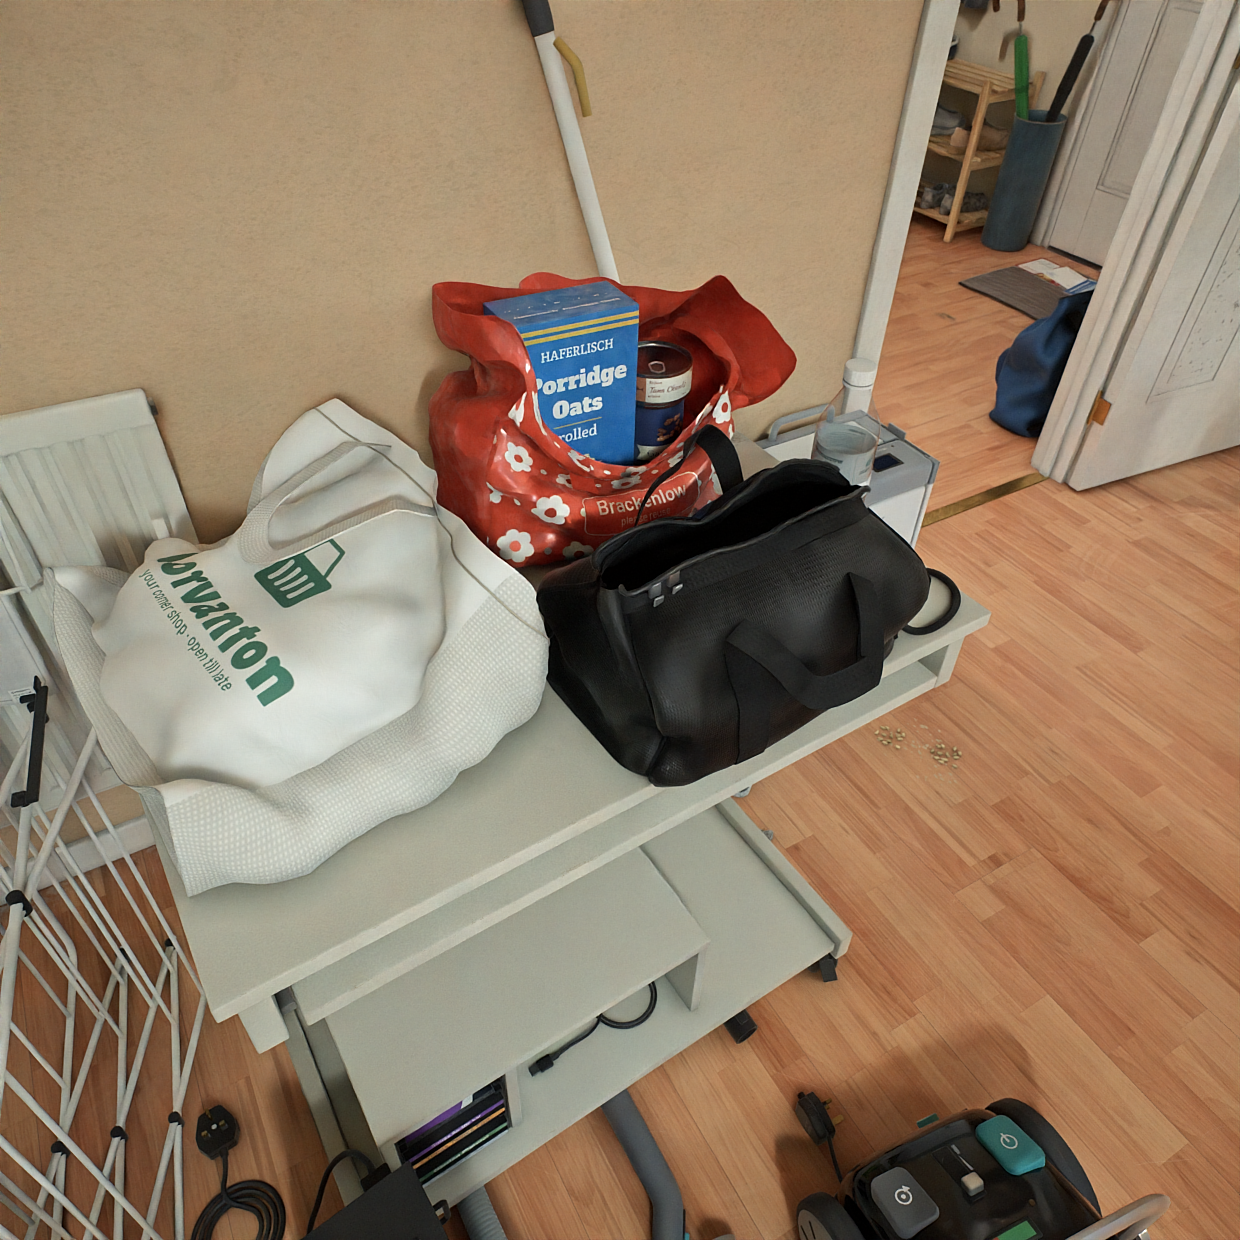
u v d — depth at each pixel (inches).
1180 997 58.18
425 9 43.91
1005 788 69.63
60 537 46.42
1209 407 98.41
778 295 64.72
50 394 45.39
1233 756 72.46
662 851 60.25
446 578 30.05
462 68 46.13
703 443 35.37
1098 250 141.94
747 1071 54.15
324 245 47.62
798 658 31.33
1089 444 95.27
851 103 58.69
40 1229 48.17
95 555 48.04
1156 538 92.93
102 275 43.58
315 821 28.23
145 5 38.90
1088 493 98.56
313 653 29.74
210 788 26.48
